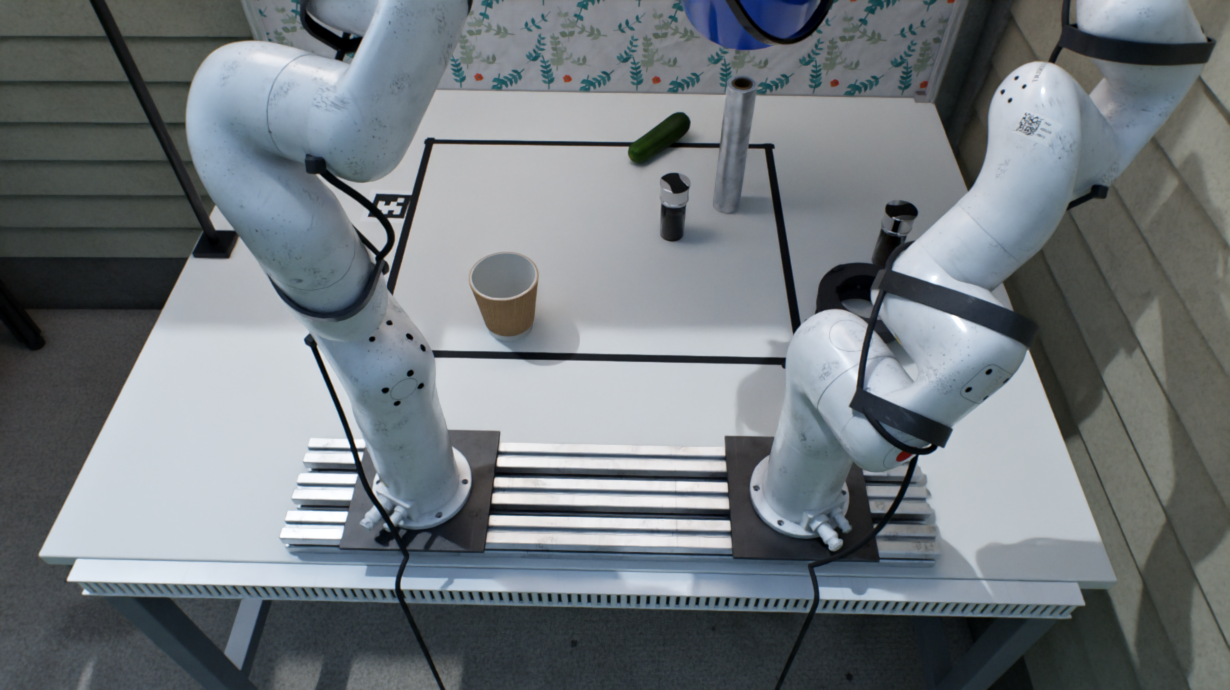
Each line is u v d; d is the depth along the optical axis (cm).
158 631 128.7
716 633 182.6
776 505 104.1
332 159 61.2
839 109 171.4
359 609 185.7
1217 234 109.3
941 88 186.5
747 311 135.1
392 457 94.8
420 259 142.5
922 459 117.1
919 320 78.1
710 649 180.3
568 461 111.9
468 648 180.2
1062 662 145.1
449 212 150.3
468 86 174.6
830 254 143.7
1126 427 126.8
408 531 104.5
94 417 218.8
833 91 173.5
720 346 130.3
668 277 140.0
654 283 139.1
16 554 193.8
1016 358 75.5
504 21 163.4
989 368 74.8
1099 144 78.3
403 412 88.6
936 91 170.8
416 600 108.0
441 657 178.9
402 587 105.0
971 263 77.4
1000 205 75.6
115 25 113.2
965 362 74.4
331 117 59.7
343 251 72.1
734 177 144.2
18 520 199.4
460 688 174.8
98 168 205.3
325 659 178.6
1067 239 144.8
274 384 125.1
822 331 85.2
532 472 112.3
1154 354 120.5
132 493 113.1
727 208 149.5
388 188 154.6
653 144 157.8
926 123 168.4
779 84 172.6
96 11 110.9
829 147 163.2
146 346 129.8
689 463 111.8
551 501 108.0
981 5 171.7
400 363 83.5
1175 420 117.2
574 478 113.2
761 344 130.6
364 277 75.7
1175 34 74.0
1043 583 105.7
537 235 146.5
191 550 107.7
